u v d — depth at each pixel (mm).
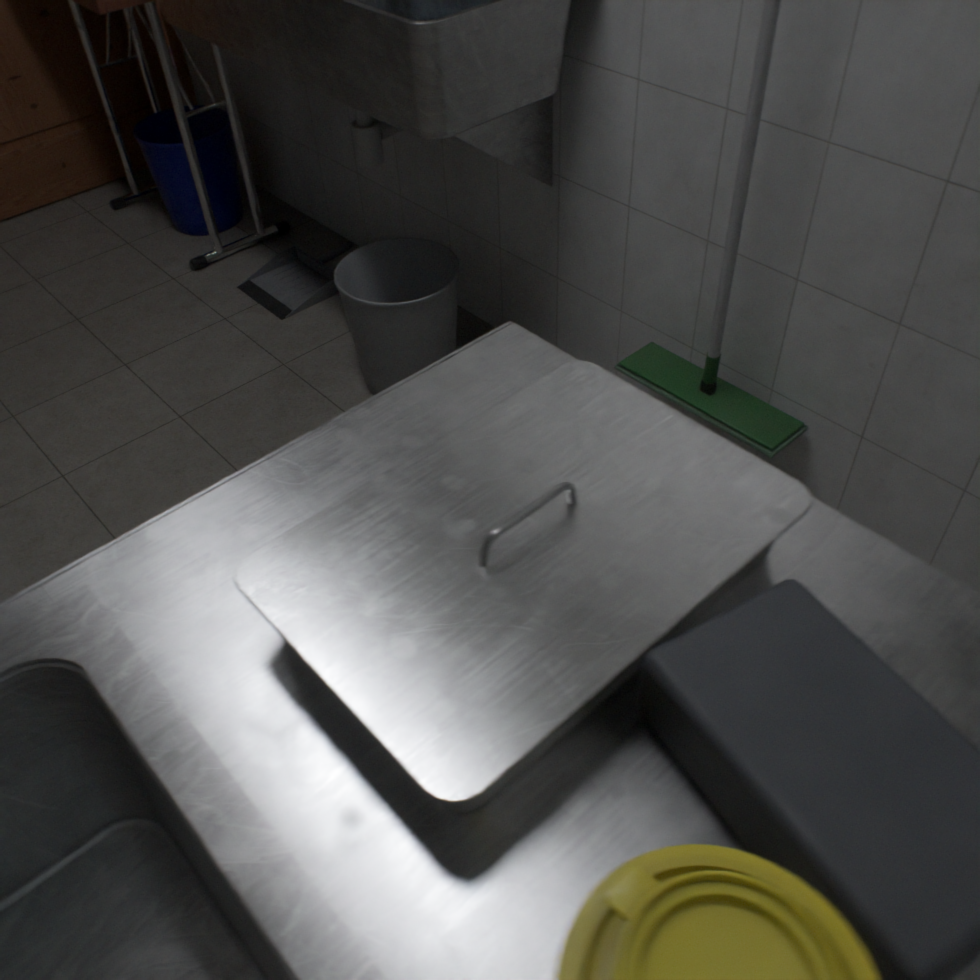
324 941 453
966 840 419
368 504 602
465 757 466
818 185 1482
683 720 483
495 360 800
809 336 1648
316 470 707
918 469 1614
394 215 2509
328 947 451
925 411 1544
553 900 465
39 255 2787
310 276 2629
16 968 641
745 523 576
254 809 505
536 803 503
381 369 2112
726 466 614
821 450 1764
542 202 2016
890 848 417
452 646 517
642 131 1702
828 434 1730
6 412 2232
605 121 1759
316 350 2368
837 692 478
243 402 2223
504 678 500
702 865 336
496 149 1794
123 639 593
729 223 1555
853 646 498
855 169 1420
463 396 766
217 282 2632
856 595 598
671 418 652
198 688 566
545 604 536
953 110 1266
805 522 647
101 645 590
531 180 2007
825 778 443
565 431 647
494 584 548
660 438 637
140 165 3162
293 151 2761
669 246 1796
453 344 2153
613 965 315
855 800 435
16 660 584
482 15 1459
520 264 2190
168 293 2599
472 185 2177
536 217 2058
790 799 436
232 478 705
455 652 513
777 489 597
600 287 2013
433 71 1464
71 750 645
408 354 2064
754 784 445
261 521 669
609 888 313
